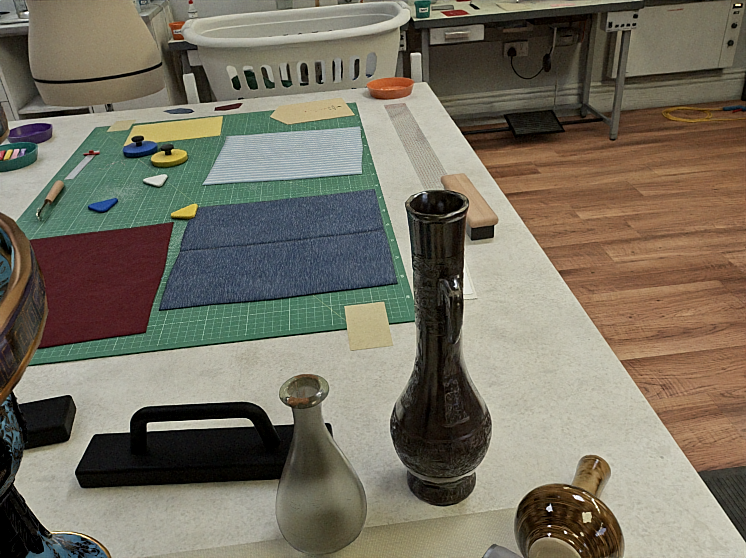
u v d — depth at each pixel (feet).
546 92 13.414
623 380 2.089
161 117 4.987
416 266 1.408
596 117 13.499
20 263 0.575
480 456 1.619
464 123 13.543
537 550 1.399
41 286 0.594
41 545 1.386
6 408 1.232
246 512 1.740
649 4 12.652
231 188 3.657
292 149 4.129
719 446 5.717
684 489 1.710
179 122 4.807
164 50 10.898
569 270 8.401
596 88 13.468
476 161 3.786
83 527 1.733
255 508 1.749
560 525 1.390
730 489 5.304
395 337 2.368
